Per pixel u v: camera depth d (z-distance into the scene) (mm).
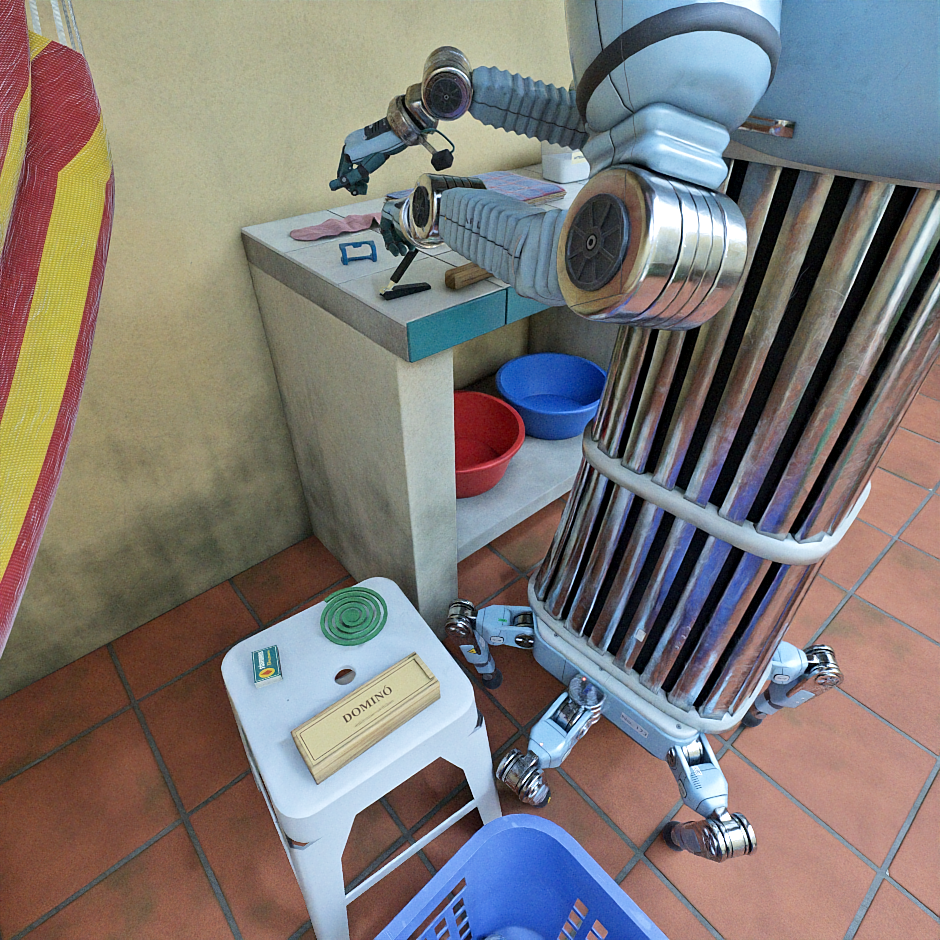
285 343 1201
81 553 1241
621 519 832
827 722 1245
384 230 798
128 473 1225
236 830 1084
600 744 1208
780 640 865
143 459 1232
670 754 962
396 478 1058
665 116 336
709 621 813
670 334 645
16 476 457
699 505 724
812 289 529
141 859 1048
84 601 1300
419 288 890
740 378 610
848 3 396
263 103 1057
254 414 1356
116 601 1354
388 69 1176
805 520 661
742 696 902
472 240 539
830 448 591
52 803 1119
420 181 619
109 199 580
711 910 991
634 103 340
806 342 550
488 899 910
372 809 1111
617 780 1153
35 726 1235
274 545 1594
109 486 1211
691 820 1098
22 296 518
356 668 854
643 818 1101
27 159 549
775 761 1182
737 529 695
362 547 1378
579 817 1102
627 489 789
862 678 1325
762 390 623
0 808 1111
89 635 1350
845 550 1628
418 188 619
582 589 975
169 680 1319
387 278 935
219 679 1320
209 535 1437
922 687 1308
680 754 941
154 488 1280
